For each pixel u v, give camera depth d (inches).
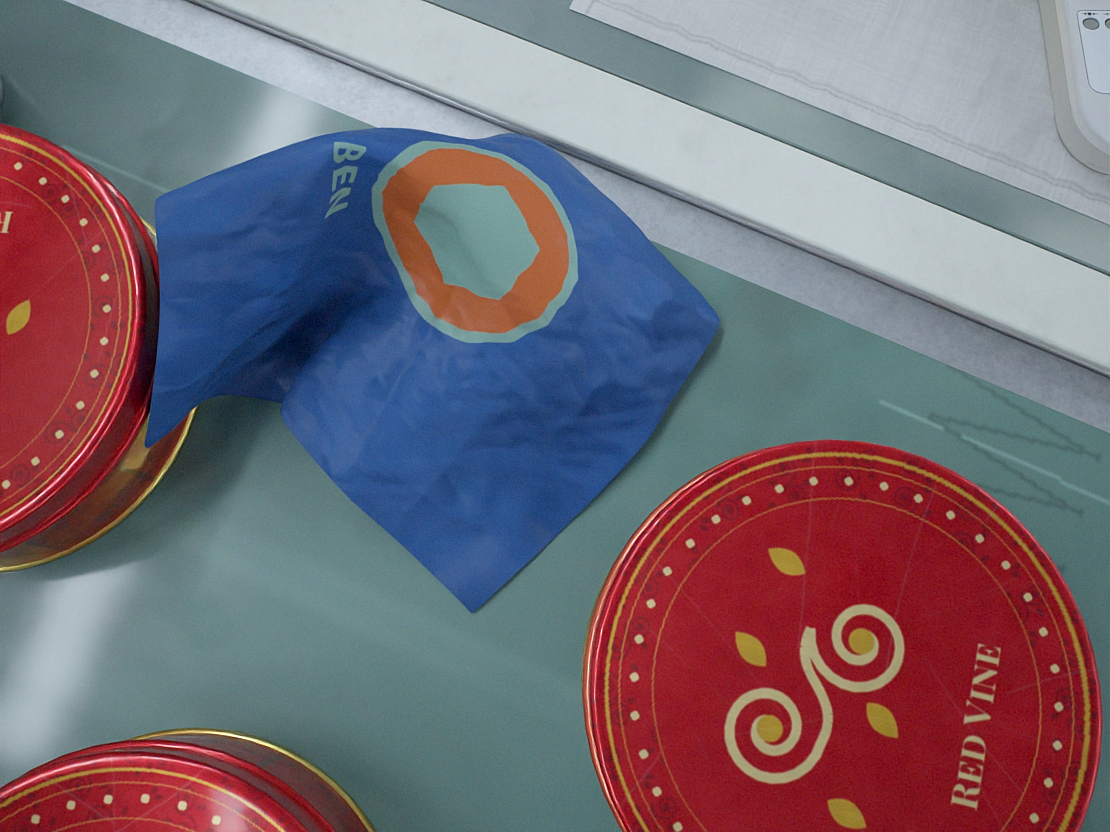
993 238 15.23
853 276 15.44
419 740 13.68
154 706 13.79
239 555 14.30
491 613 14.09
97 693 13.84
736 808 11.33
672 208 15.72
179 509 14.46
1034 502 14.44
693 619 11.85
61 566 14.27
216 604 14.13
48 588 14.19
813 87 15.82
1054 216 15.31
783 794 11.36
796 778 11.40
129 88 16.14
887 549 12.04
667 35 16.06
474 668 13.91
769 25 16.10
